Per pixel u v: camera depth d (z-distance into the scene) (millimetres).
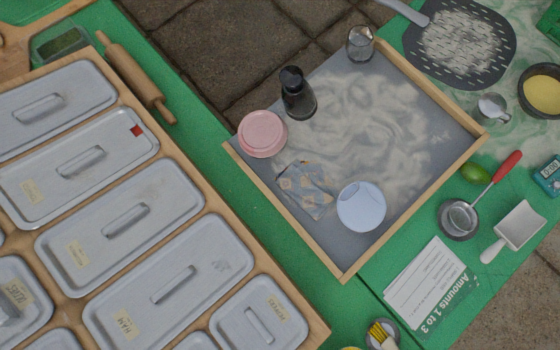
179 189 1030
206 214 1006
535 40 1309
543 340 1686
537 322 1708
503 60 1282
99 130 1068
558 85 1217
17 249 915
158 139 1083
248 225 1111
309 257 1084
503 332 1694
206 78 2079
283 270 1042
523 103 1163
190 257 960
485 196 1141
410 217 1120
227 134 1198
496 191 1146
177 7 2221
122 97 1122
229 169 1163
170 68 1270
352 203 1024
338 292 1055
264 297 946
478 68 1272
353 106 1216
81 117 1070
